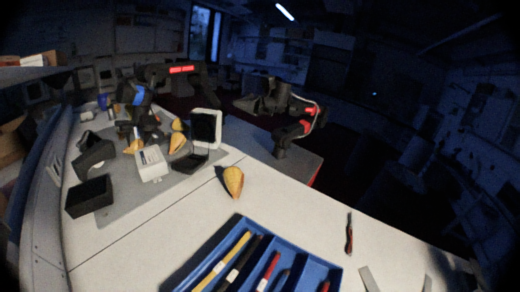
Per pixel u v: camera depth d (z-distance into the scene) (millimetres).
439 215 1281
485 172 747
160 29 3047
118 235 200
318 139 3040
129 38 2494
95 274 119
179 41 3827
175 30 3422
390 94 3334
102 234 185
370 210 1037
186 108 3528
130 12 2132
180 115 3073
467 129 1194
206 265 207
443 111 2194
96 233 180
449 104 1958
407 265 198
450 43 1580
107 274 131
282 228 305
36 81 904
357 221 331
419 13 1523
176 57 4192
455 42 1396
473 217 733
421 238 1007
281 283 190
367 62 3332
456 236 784
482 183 764
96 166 315
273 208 353
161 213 279
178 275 181
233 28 5498
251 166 489
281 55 4750
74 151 344
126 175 339
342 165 2265
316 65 4398
